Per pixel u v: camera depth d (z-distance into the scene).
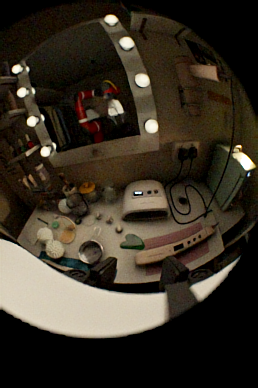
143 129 0.292
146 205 0.282
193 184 0.330
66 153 0.407
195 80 0.094
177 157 0.322
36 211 0.518
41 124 0.346
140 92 0.223
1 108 0.346
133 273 0.163
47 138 0.380
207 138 0.246
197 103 0.143
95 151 0.357
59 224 0.406
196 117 0.224
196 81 0.094
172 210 0.293
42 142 0.397
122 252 0.240
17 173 0.606
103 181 0.518
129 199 0.338
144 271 0.156
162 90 0.222
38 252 0.278
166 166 0.393
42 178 0.449
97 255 0.252
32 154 0.510
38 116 0.326
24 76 0.212
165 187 0.401
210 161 0.294
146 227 0.288
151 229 0.273
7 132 0.447
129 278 0.152
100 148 0.365
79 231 0.355
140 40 0.106
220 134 0.192
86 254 0.262
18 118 0.373
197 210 0.227
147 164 0.411
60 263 0.233
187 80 0.116
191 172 0.370
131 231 0.297
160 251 0.164
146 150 0.331
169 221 0.264
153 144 0.312
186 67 0.083
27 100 0.284
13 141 0.481
